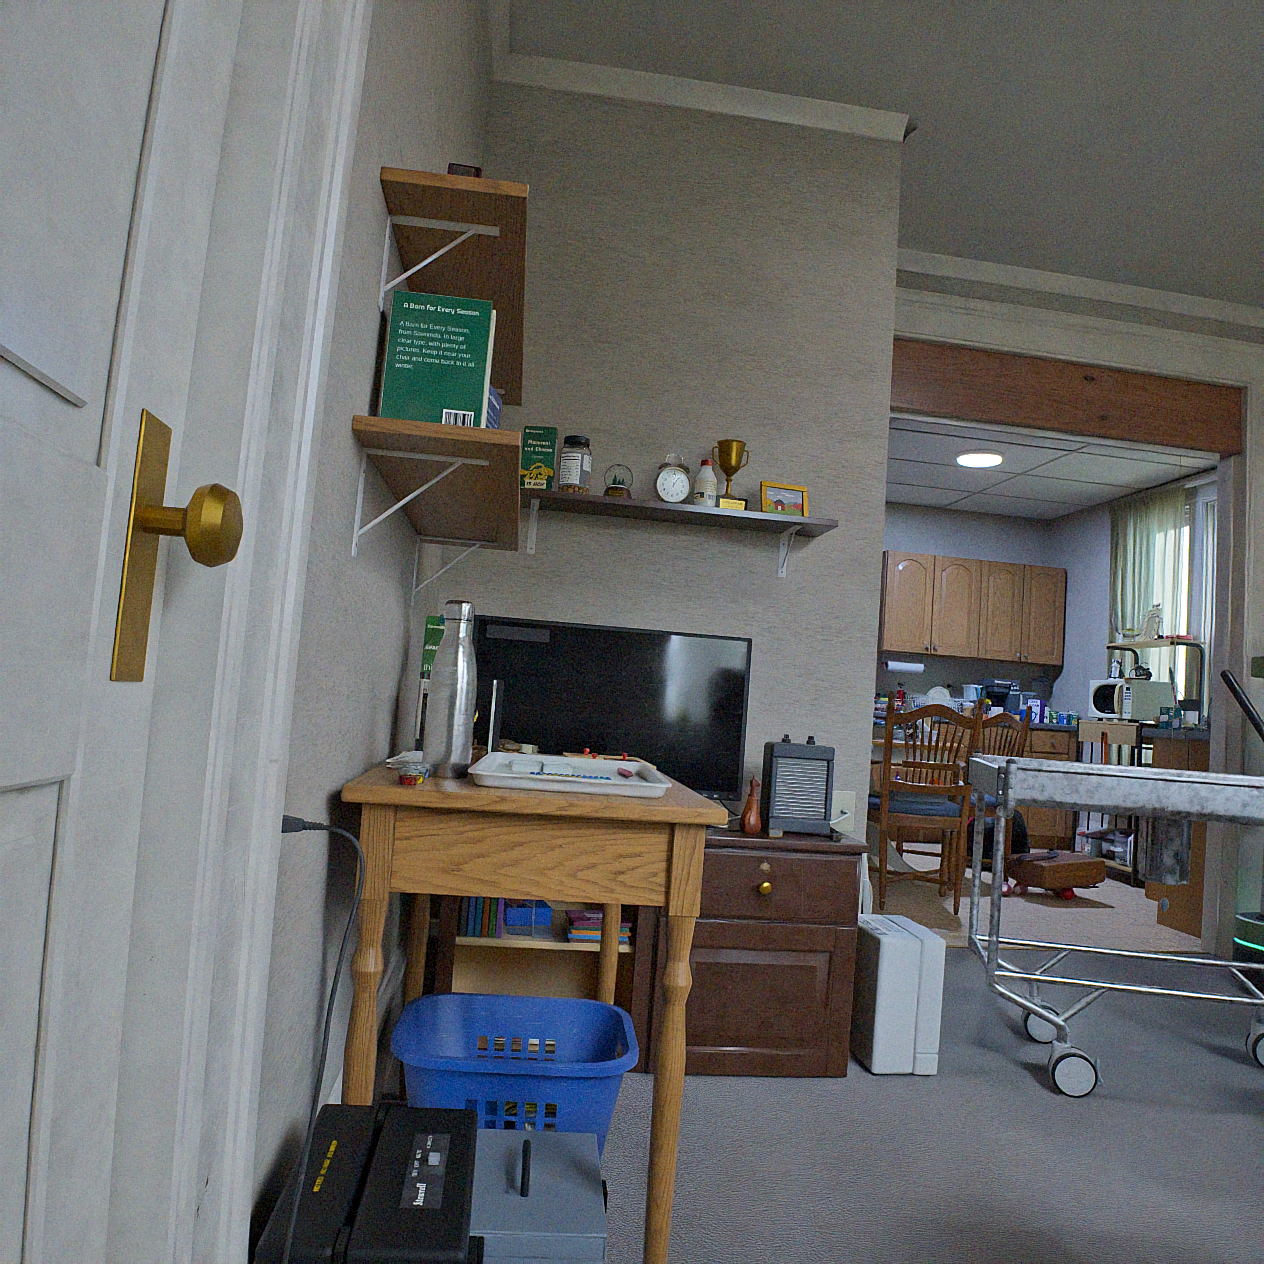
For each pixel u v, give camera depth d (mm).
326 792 1200
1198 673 5687
